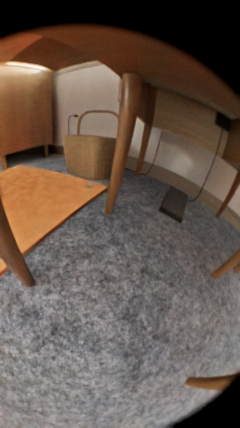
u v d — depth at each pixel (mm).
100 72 288
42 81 355
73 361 111
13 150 593
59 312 164
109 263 227
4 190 409
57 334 140
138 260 232
